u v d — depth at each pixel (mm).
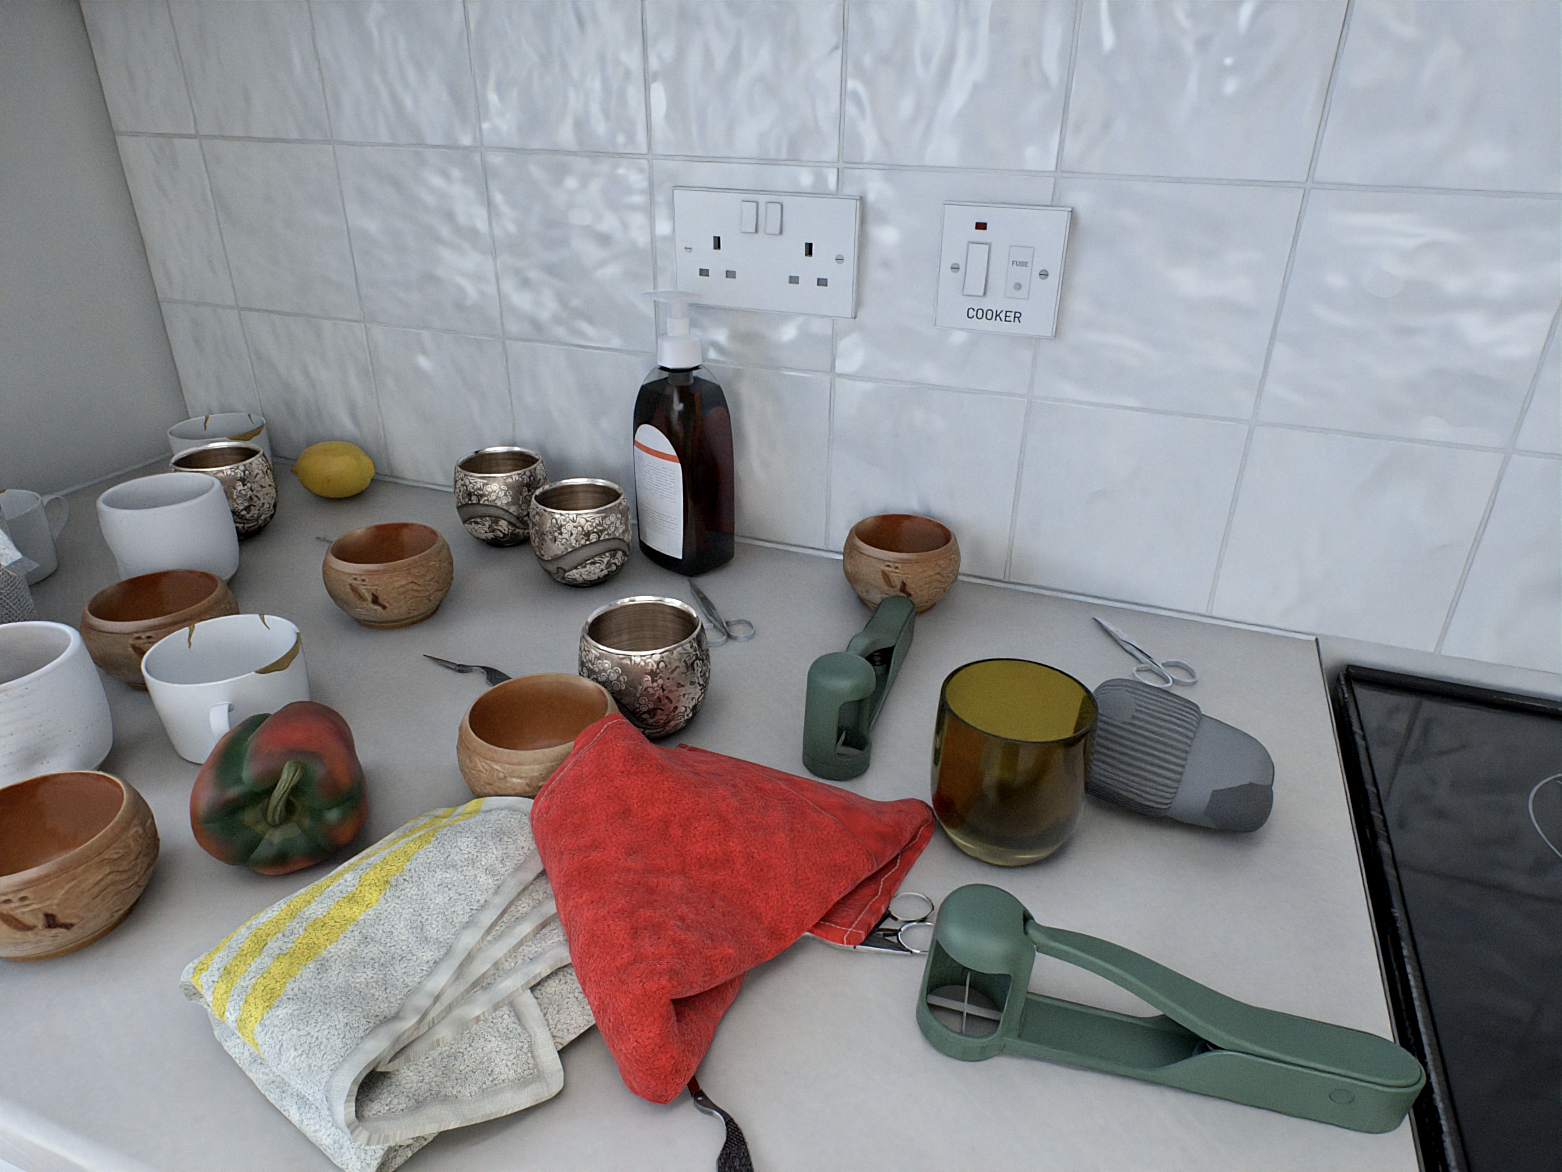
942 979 433
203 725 553
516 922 431
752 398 800
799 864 461
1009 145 656
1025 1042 400
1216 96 604
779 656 687
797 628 722
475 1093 369
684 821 456
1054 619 740
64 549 823
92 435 949
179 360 1009
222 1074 395
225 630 611
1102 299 676
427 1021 384
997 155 661
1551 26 538
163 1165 362
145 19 853
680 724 584
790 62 683
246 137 869
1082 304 682
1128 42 609
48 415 908
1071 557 761
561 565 746
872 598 732
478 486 796
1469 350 613
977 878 498
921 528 778
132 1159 364
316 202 869
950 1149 372
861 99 676
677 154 738
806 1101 388
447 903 434
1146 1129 380
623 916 405
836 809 496
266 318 945
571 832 446
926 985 412
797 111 695
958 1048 401
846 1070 401
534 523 745
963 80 650
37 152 861
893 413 763
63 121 877
